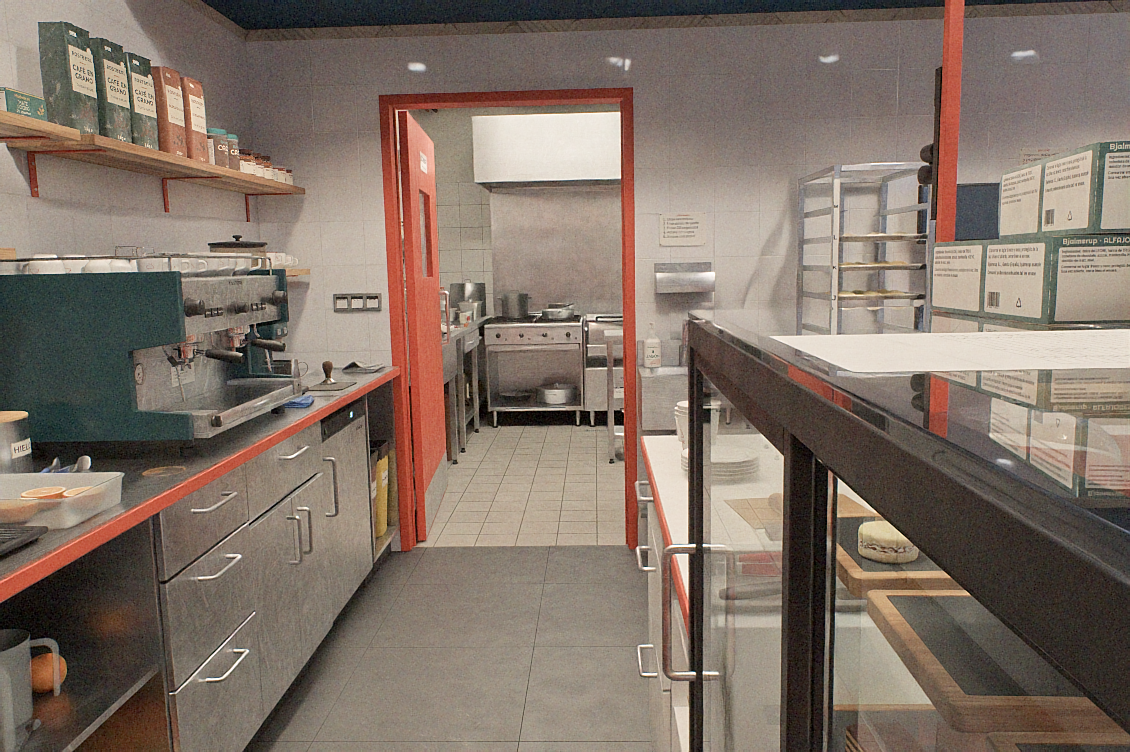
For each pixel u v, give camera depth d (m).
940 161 1.845
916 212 3.764
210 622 2.014
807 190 3.768
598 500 4.852
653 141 3.763
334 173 3.833
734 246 3.812
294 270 3.651
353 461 3.294
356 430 3.342
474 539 4.210
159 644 1.820
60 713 1.630
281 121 3.811
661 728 1.870
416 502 4.163
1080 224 0.689
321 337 3.937
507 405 7.106
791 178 3.763
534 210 7.581
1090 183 0.671
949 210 1.841
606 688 2.710
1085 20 3.631
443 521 4.518
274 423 2.533
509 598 3.457
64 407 2.057
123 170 2.768
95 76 2.374
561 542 4.136
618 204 7.547
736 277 3.831
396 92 3.775
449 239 7.647
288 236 3.879
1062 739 0.504
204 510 1.933
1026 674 0.584
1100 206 0.663
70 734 1.555
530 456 5.999
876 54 3.680
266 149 3.830
